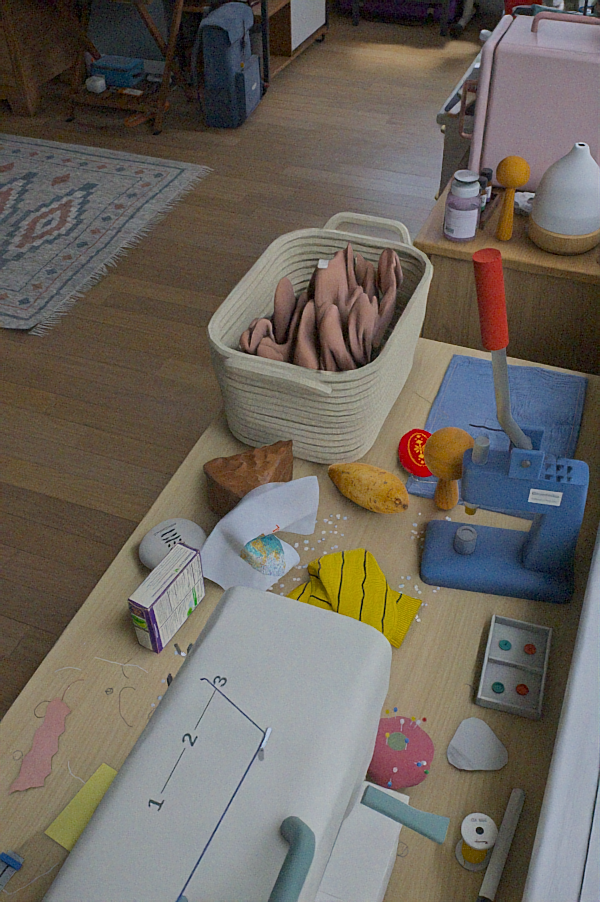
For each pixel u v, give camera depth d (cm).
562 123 151.6
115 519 202.9
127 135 358.5
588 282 144.9
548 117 151.9
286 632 54.2
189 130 361.0
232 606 55.9
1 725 82.2
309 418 101.3
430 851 73.1
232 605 55.9
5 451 220.4
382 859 65.1
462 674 85.5
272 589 93.5
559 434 110.4
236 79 350.9
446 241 151.7
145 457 218.0
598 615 76.5
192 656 53.6
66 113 369.1
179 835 45.1
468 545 92.9
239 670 52.3
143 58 391.0
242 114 359.0
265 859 44.2
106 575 95.2
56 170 334.8
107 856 44.4
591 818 63.7
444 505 100.2
